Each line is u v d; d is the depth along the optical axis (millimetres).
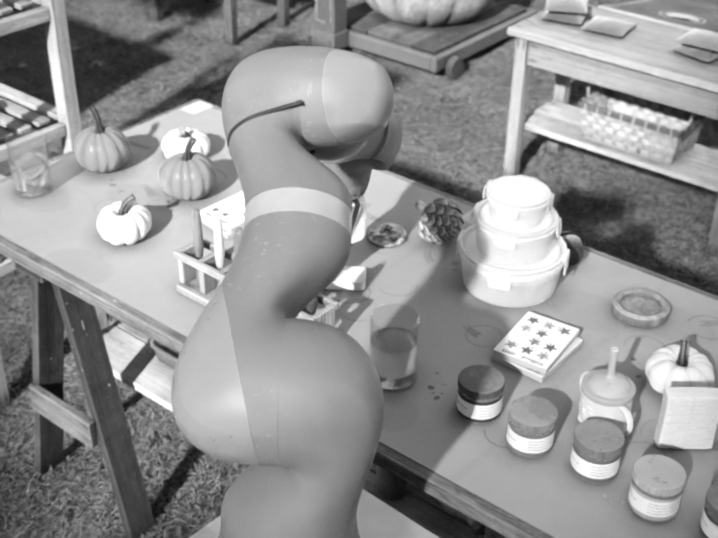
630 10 4801
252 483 1340
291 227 1295
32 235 2209
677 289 2083
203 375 1212
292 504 1281
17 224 2245
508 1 5738
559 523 1559
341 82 1396
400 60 4871
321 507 1273
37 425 2561
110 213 2170
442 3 4824
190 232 2231
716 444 1709
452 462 1663
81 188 2381
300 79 1397
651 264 3556
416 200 2363
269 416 1188
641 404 1789
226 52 5039
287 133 1385
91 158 2390
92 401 2336
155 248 2175
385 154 1773
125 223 2150
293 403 1187
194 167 2293
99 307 2039
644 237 3684
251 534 1307
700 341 1941
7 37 5141
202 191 2308
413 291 2061
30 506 2586
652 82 3508
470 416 1730
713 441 1715
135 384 2442
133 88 4686
